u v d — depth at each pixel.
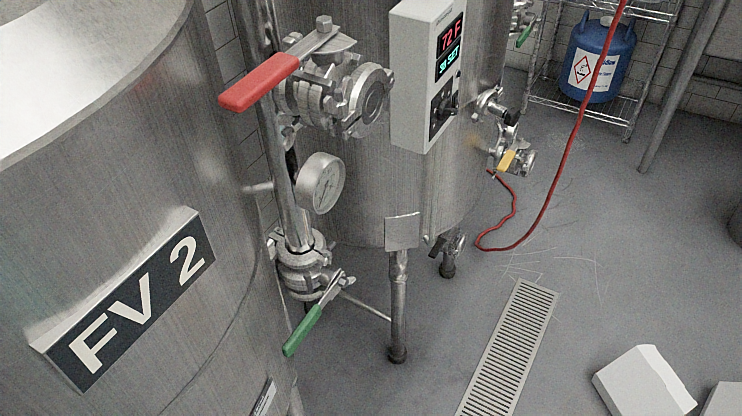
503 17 0.995
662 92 2.624
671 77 2.520
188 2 0.397
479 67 1.010
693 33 2.341
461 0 0.781
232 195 0.503
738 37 1.830
